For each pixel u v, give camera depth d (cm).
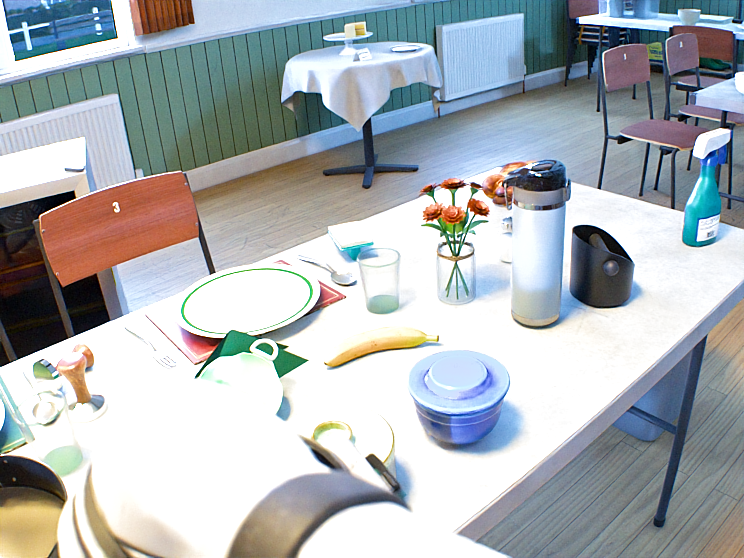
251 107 419.2
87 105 341.8
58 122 334.3
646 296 108.8
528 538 154.1
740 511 151.5
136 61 360.8
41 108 334.2
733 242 123.9
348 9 441.1
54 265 153.9
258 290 120.3
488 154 427.7
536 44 584.1
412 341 100.3
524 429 82.4
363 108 352.2
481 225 141.0
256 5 398.9
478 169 402.0
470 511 71.1
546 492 167.1
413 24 484.4
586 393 87.5
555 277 99.0
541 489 168.3
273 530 12.0
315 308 113.9
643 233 131.0
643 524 153.1
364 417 75.5
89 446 85.5
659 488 163.0
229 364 91.2
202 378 89.0
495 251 129.1
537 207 93.5
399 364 97.9
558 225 95.3
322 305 114.7
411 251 132.3
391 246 135.2
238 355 90.9
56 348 109.3
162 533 13.1
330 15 433.2
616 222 136.9
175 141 392.5
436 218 103.7
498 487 73.9
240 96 411.8
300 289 117.2
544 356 96.3
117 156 362.8
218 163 415.8
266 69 417.5
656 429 176.8
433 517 70.8
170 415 15.7
